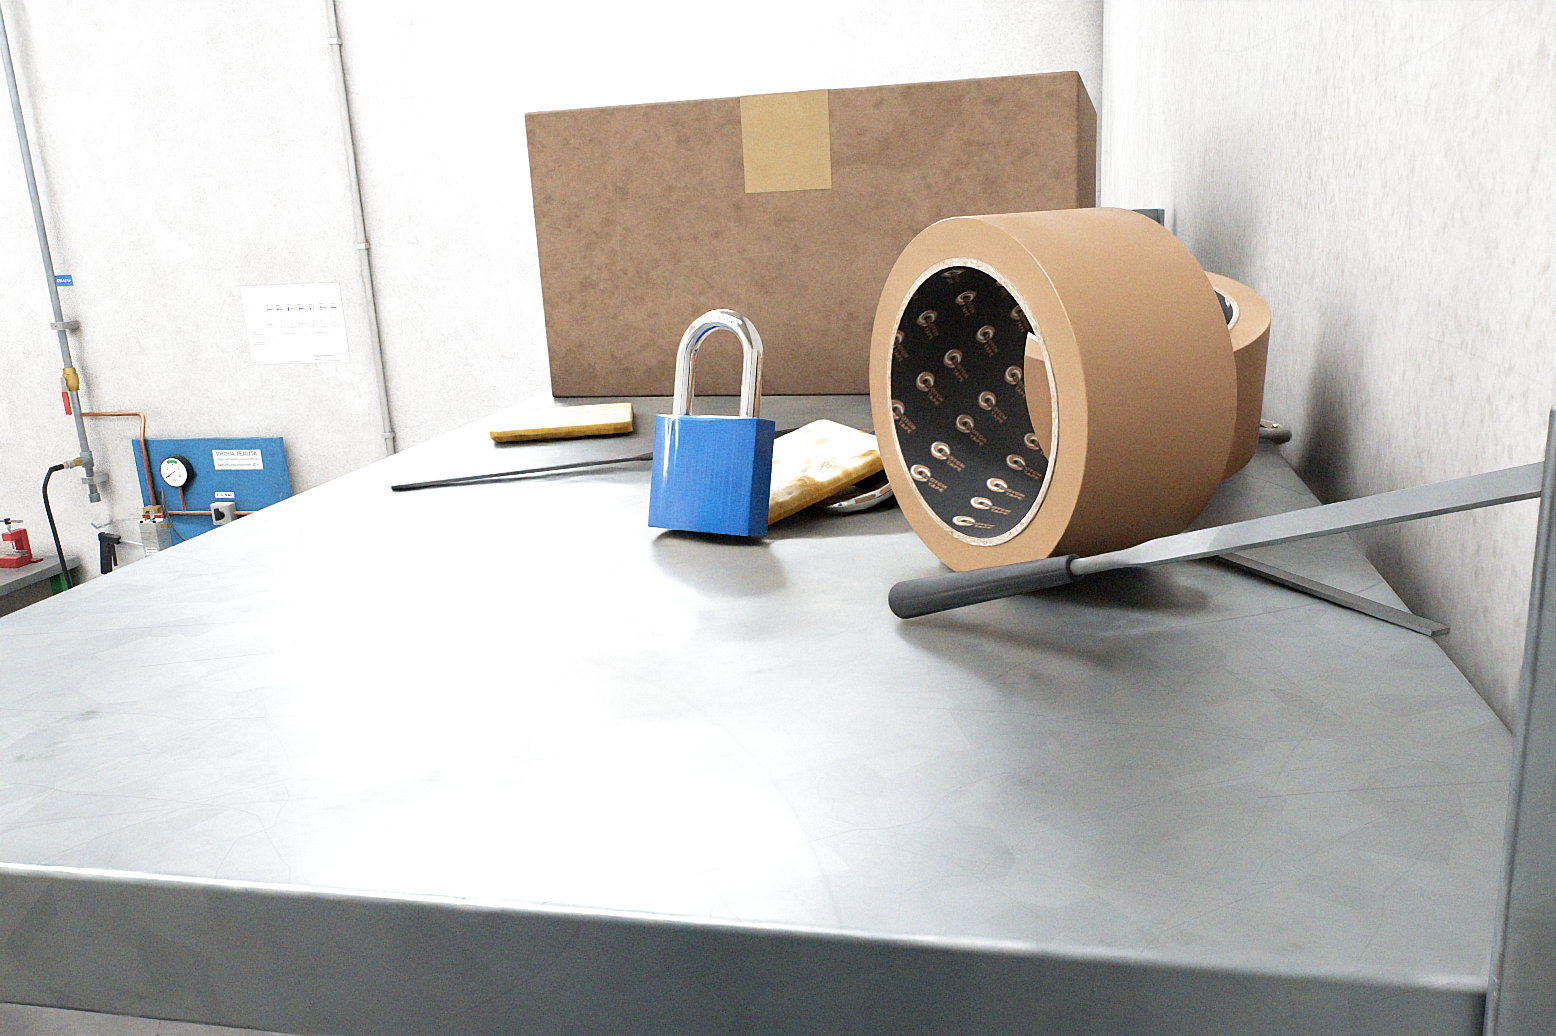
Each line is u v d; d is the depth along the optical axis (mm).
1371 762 228
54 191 3335
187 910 211
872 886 196
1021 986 180
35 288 3427
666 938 191
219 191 3232
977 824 214
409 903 201
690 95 2911
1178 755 235
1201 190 869
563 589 357
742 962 190
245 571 393
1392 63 378
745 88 2880
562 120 670
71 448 3540
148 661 316
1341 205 445
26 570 3492
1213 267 802
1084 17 2688
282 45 3092
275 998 212
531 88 2987
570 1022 200
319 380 3315
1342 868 194
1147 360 298
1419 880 190
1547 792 153
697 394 691
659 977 194
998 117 611
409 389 3265
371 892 203
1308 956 173
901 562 366
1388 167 382
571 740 256
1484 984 166
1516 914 158
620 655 302
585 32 2924
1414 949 173
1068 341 292
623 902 195
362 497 488
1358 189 420
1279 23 569
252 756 256
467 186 3085
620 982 195
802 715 262
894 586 314
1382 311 388
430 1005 205
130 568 403
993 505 363
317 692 289
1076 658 285
